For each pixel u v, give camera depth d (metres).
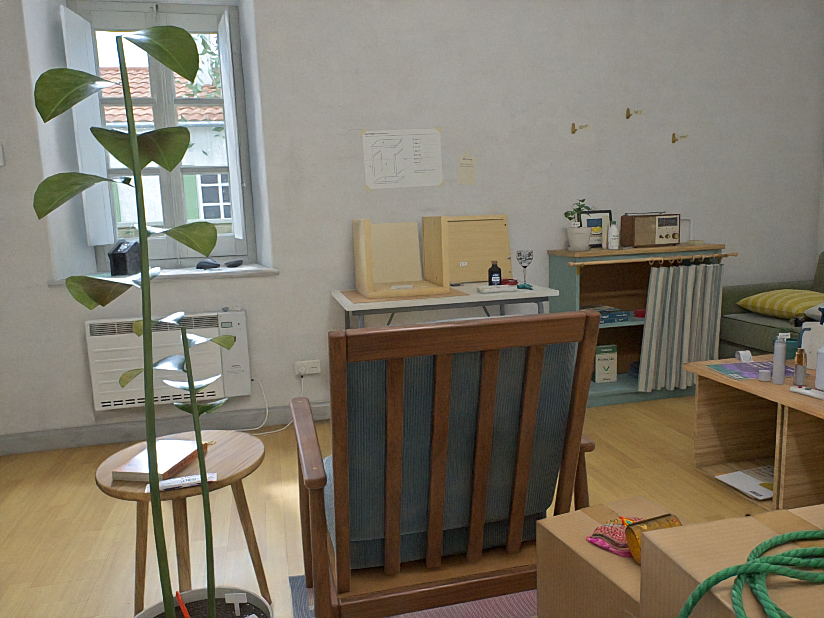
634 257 3.298
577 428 1.290
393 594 1.304
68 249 3.105
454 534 1.407
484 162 3.375
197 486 1.388
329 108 3.149
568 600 0.969
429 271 3.130
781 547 0.623
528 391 1.235
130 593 1.845
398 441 1.209
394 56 3.187
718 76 3.628
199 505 2.399
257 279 3.184
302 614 1.699
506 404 1.262
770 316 3.517
